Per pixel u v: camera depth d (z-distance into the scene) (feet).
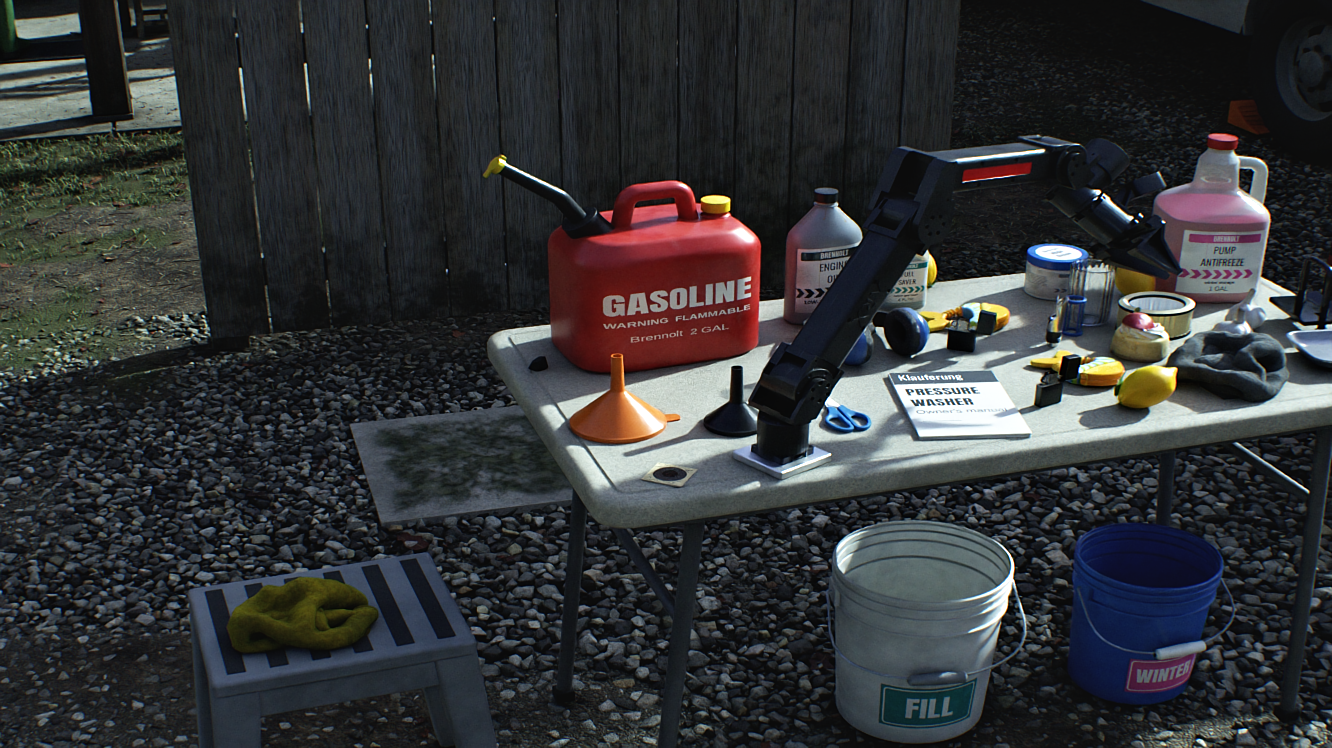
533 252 13.755
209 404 12.786
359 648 7.225
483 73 12.904
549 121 13.236
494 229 13.567
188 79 12.329
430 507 11.100
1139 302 8.127
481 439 12.063
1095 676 8.955
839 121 13.898
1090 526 10.854
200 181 12.735
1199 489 11.347
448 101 12.941
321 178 12.976
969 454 6.836
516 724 8.846
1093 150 7.155
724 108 13.573
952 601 8.125
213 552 10.701
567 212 7.412
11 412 12.546
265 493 11.341
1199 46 24.885
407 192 13.221
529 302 13.967
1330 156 18.385
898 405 7.278
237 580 10.247
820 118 13.839
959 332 7.807
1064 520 10.919
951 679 8.305
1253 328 8.052
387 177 13.117
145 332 14.059
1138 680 8.837
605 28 12.984
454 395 12.859
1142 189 7.175
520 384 7.523
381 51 12.612
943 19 13.685
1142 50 24.475
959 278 15.218
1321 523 8.110
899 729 8.598
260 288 13.290
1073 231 16.496
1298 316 7.987
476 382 13.062
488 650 9.500
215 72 12.357
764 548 10.622
